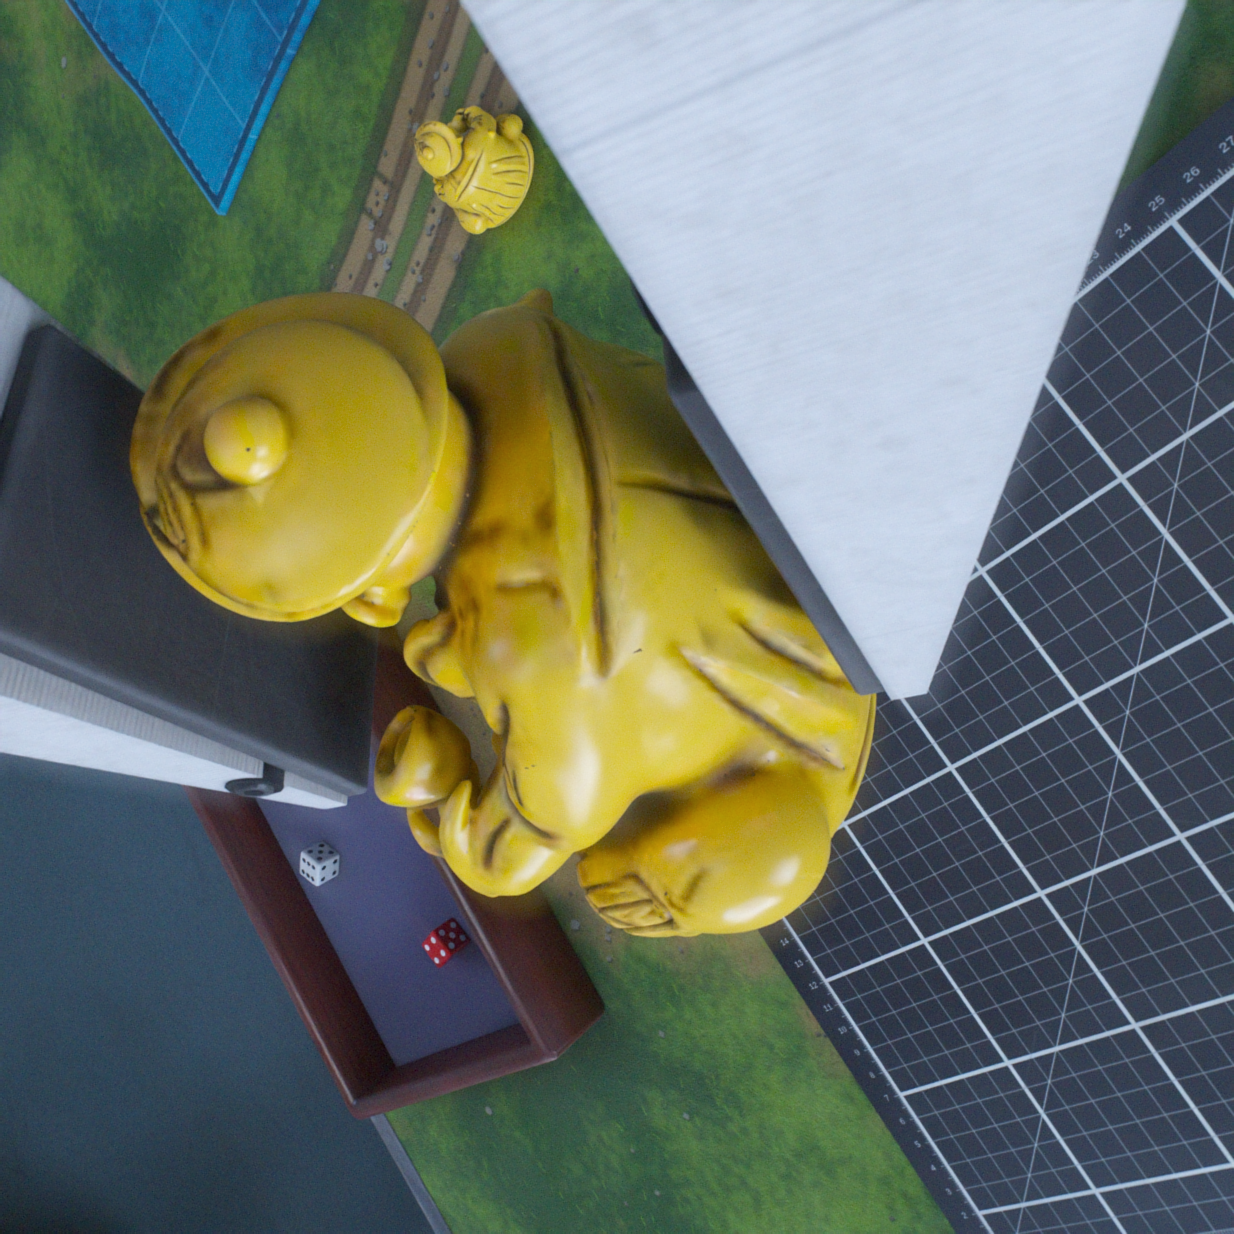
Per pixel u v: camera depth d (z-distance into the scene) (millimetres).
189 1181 1818
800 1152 435
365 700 76
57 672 54
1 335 56
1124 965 331
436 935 511
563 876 482
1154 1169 341
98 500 57
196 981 2004
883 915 380
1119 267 285
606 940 475
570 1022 467
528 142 388
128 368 600
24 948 1854
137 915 2002
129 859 2050
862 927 387
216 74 488
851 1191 423
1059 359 299
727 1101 453
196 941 2044
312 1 440
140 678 57
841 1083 413
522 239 408
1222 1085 321
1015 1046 361
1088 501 304
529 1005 458
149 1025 1912
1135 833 319
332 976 591
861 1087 405
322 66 450
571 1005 472
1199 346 278
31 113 597
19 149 614
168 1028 1929
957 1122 382
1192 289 276
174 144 517
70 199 594
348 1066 572
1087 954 337
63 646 53
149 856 2077
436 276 440
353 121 447
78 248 601
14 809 1969
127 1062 1858
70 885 1958
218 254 525
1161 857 316
